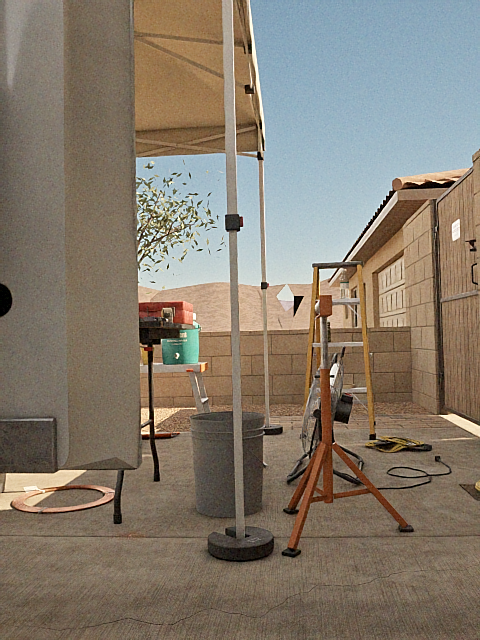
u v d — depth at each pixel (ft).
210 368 20.082
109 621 4.669
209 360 20.090
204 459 7.471
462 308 14.109
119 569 5.757
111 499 8.277
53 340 1.275
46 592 5.239
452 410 15.122
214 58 11.247
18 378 1.279
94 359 1.374
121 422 1.422
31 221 1.285
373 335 19.692
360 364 19.702
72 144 1.320
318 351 14.605
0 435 1.266
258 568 5.708
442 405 16.139
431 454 10.896
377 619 4.591
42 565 5.890
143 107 13.610
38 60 1.292
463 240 13.863
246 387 19.976
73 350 1.300
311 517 7.297
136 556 6.103
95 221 1.388
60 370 1.272
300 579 5.417
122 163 1.445
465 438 12.434
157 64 12.644
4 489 8.897
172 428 14.980
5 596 5.161
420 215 17.606
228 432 7.356
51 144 1.285
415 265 18.511
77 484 9.281
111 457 1.404
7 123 1.294
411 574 5.447
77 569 5.773
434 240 16.276
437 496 8.060
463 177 13.604
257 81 10.845
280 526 6.979
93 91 1.395
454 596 4.947
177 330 9.211
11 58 1.297
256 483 7.561
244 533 6.231
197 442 7.553
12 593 5.223
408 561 5.767
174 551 6.229
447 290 15.411
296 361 19.866
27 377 1.277
